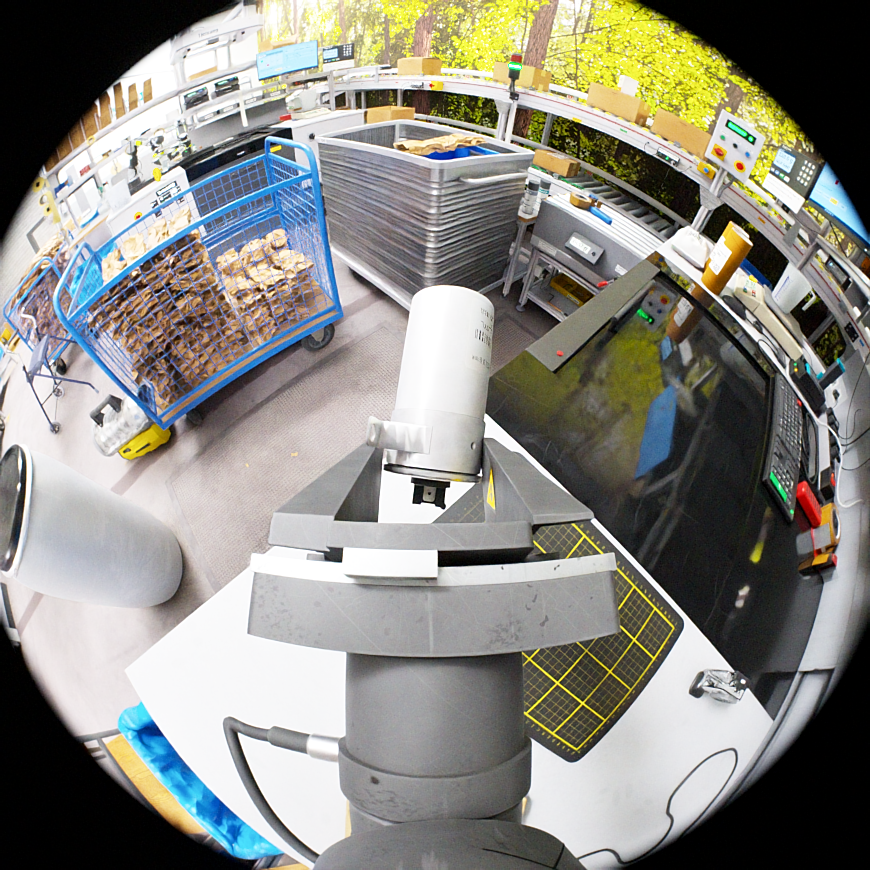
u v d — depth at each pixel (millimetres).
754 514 370
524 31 918
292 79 1384
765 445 439
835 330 784
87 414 1437
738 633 277
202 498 1293
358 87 1711
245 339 1404
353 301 1922
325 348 1737
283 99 1695
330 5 1075
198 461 1377
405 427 159
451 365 162
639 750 212
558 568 77
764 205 828
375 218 1335
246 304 1211
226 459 1397
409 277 1480
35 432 1290
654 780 175
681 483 405
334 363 1682
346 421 1530
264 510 1303
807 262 534
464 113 1925
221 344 1239
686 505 377
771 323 618
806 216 412
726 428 461
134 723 276
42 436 1290
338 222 1602
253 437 1460
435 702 60
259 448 1437
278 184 807
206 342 1166
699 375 515
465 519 358
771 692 200
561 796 188
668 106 846
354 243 1628
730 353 569
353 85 1713
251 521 1276
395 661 67
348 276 2043
